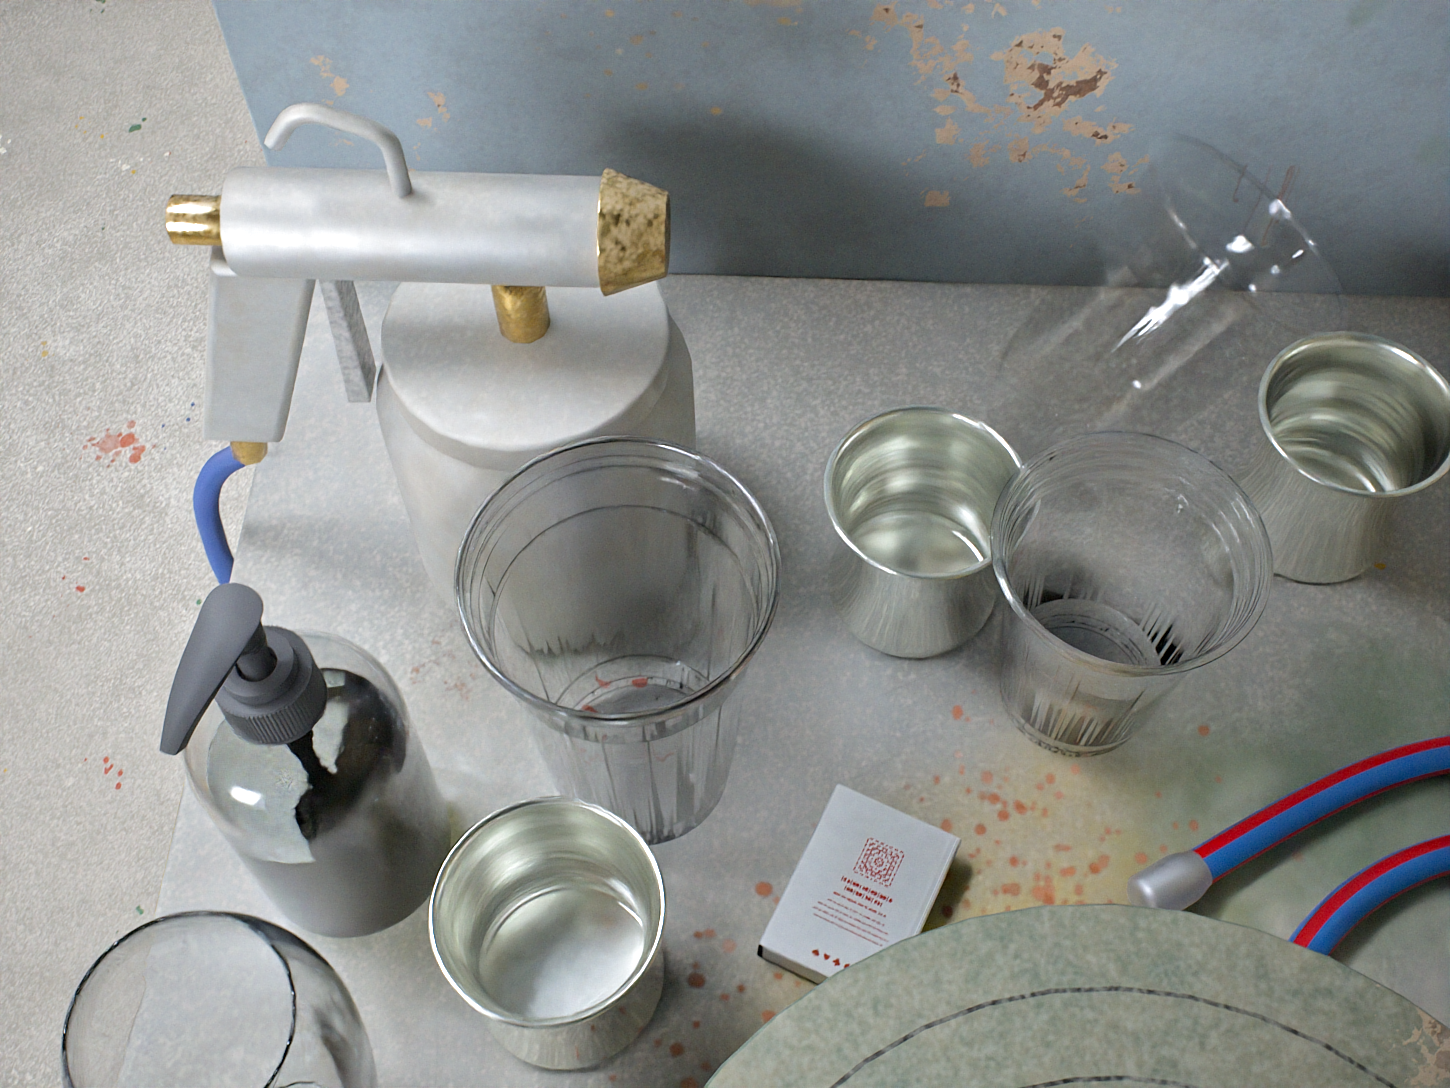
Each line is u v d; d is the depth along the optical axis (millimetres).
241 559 676
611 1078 571
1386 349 640
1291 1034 479
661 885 529
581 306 572
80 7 2155
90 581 1726
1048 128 663
